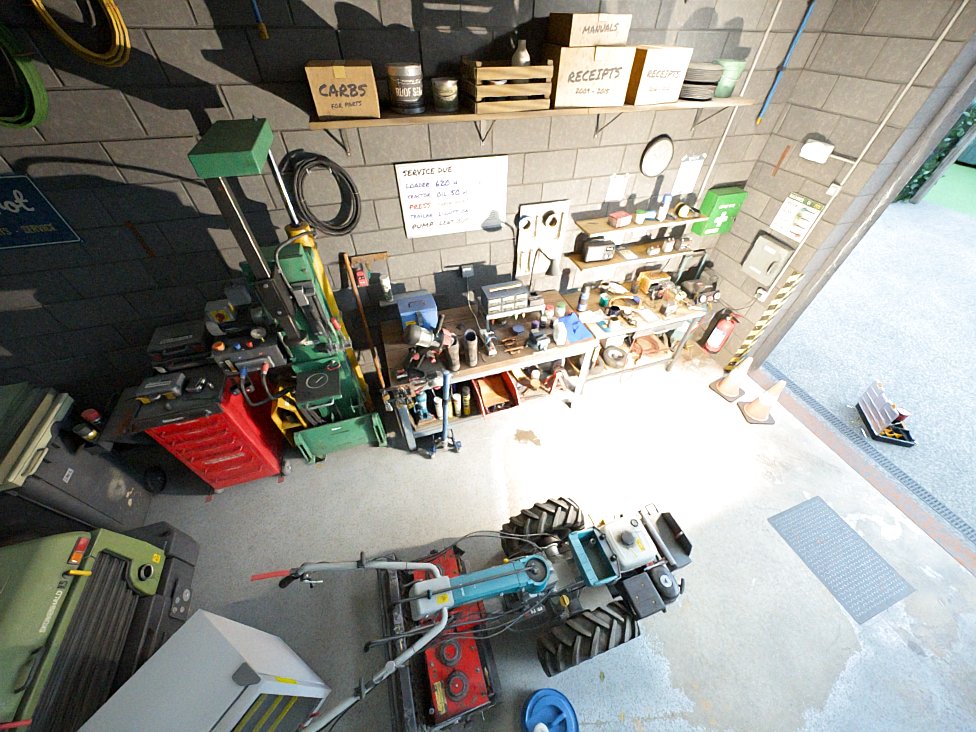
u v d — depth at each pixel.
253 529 2.573
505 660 2.084
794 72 2.594
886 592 2.361
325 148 2.016
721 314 3.687
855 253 5.675
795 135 2.729
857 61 2.315
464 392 2.832
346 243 2.414
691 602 2.304
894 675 2.067
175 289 2.271
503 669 2.056
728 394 3.513
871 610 2.289
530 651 2.115
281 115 1.860
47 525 2.084
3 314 2.070
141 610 1.818
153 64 1.603
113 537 1.753
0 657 1.277
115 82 1.604
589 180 2.663
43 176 1.735
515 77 1.822
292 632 2.159
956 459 3.081
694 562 2.470
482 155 2.311
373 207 2.316
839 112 2.455
